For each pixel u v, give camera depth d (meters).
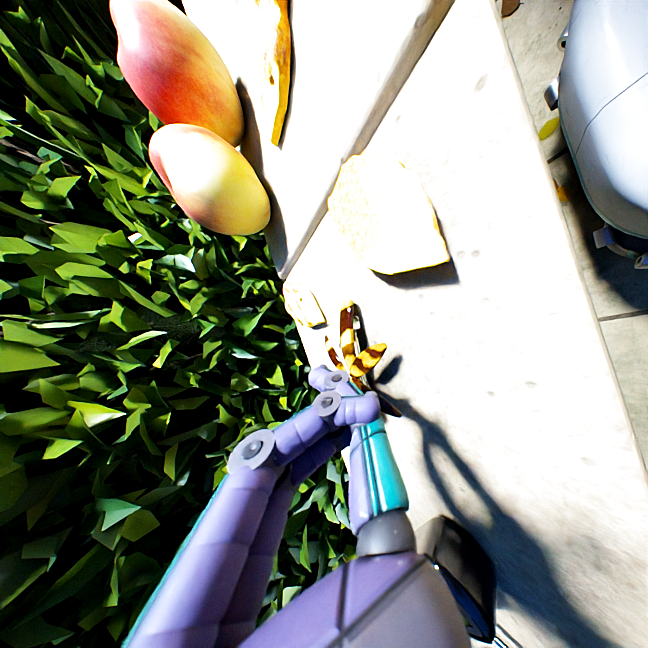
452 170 0.067
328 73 0.095
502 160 0.057
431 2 0.061
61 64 0.255
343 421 0.057
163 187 0.336
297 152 0.131
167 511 0.256
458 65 0.059
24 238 0.222
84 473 0.261
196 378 0.288
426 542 0.105
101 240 0.235
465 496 0.103
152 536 0.270
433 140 0.069
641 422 0.390
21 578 0.160
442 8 0.062
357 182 0.085
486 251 0.066
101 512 0.197
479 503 0.097
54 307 0.253
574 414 0.061
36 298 0.221
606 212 0.251
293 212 0.157
